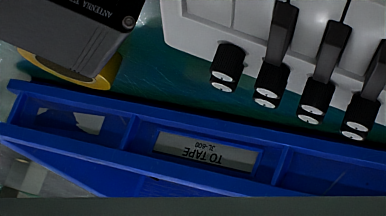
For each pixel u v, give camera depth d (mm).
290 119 691
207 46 492
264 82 470
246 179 705
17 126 845
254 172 711
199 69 661
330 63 429
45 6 504
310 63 460
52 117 839
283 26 410
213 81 490
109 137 797
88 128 812
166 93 749
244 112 718
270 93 473
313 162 690
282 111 681
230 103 710
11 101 999
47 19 524
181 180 735
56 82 849
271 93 472
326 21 412
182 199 118
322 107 469
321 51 420
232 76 473
